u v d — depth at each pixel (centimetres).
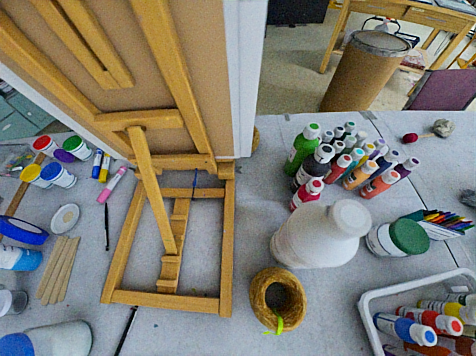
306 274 33.1
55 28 12.8
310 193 30.8
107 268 36.1
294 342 27.6
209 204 42.7
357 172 36.9
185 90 18.9
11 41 12.7
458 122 51.9
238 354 27.3
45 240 40.3
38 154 57.3
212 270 34.8
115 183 47.0
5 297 28.7
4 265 29.9
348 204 15.5
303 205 21.5
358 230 14.2
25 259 33.8
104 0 12.1
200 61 17.4
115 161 52.9
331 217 15.4
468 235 33.5
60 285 34.1
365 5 134.4
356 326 27.9
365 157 38.4
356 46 105.4
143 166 25.3
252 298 26.8
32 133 164.4
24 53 14.0
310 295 31.1
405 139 47.8
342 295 30.6
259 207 41.4
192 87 19.8
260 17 13.7
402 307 27.3
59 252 38.0
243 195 43.4
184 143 33.0
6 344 18.5
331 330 28.0
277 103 175.1
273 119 57.7
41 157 56.3
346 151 40.2
